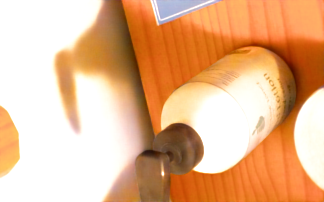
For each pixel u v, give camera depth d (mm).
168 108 538
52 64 612
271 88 561
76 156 632
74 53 635
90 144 648
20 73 580
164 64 662
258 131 539
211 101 518
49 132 605
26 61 586
